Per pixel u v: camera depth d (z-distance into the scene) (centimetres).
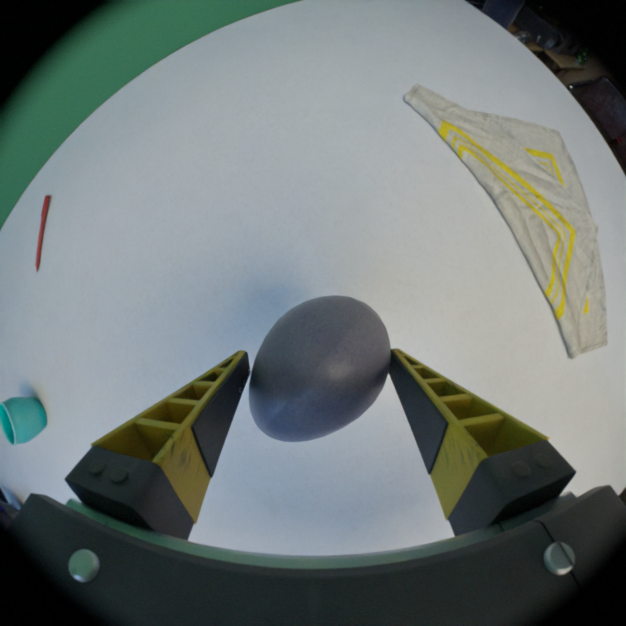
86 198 26.0
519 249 24.5
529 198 24.2
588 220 23.9
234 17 24.9
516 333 24.4
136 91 26.1
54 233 26.1
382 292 24.8
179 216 25.4
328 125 25.2
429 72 25.0
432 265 24.7
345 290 24.9
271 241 25.1
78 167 26.2
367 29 25.3
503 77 24.7
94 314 25.6
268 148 25.3
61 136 25.2
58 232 26.1
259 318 25.1
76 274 25.8
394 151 25.0
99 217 25.8
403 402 9.4
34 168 25.2
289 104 25.3
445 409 6.3
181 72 25.9
